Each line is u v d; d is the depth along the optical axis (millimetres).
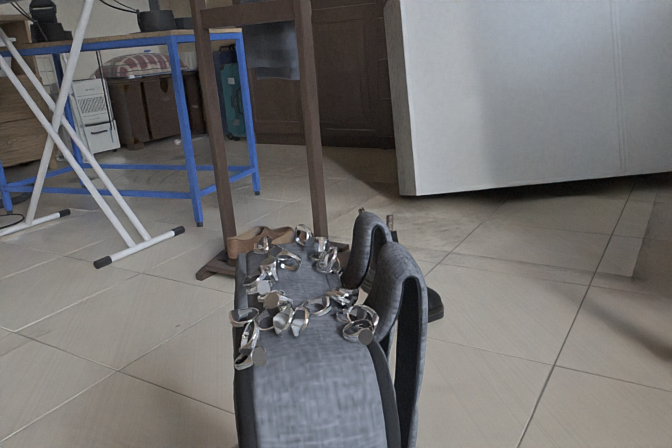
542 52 2023
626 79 2044
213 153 1655
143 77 3936
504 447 910
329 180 2706
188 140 2047
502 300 1397
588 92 2039
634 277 1462
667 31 2044
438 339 1246
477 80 2015
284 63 1590
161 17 2148
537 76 2026
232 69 3790
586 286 1435
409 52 1996
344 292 481
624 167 2060
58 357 1293
